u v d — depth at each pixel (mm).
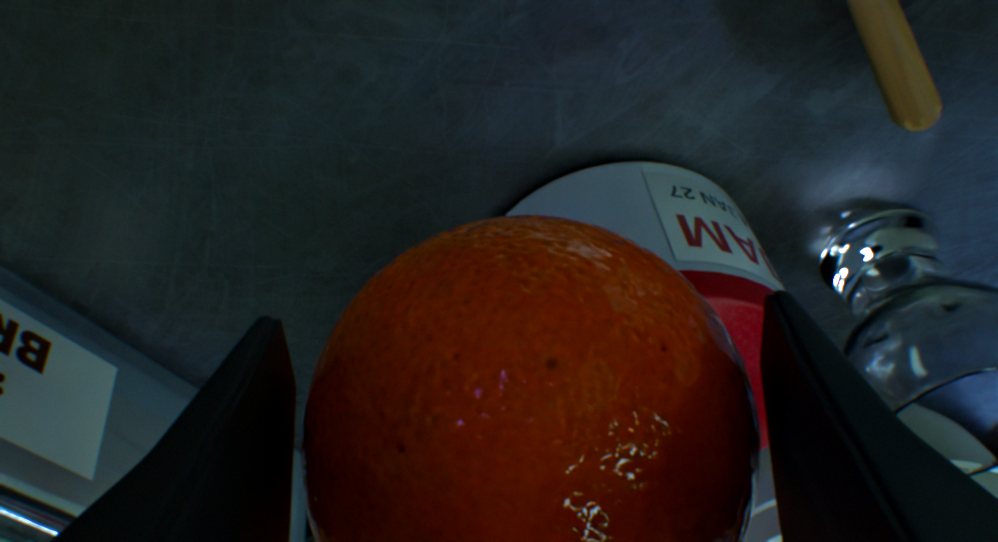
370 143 235
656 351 100
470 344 98
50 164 229
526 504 93
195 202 243
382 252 265
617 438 95
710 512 101
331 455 105
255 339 110
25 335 243
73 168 231
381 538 99
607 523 94
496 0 209
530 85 227
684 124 242
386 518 98
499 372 96
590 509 94
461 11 210
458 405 96
